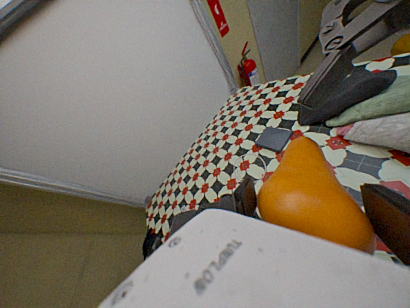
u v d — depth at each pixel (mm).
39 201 560
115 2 363
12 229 534
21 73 307
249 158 411
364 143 234
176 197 552
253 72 920
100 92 421
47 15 299
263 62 1151
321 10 1487
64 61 345
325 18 80
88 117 425
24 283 453
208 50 607
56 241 621
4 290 413
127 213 878
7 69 292
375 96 232
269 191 83
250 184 97
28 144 358
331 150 266
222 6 742
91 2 335
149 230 507
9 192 490
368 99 234
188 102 646
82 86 388
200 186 491
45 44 314
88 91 401
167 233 454
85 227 732
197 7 480
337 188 64
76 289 530
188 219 72
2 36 272
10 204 503
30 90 326
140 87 490
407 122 177
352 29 63
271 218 76
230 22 814
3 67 288
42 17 296
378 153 213
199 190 481
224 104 800
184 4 474
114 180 555
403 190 173
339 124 270
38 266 511
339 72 75
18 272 464
